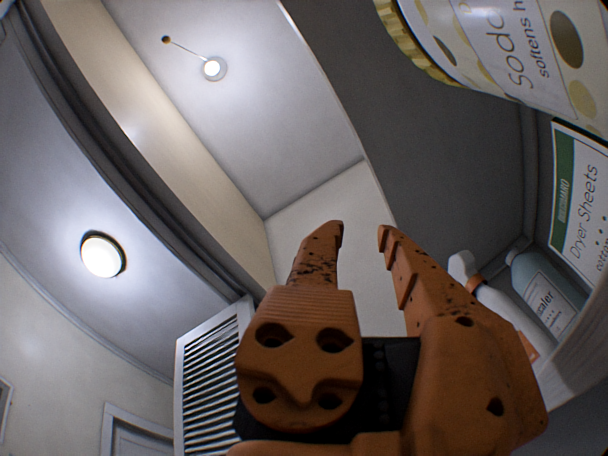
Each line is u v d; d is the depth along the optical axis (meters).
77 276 1.360
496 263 0.620
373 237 0.981
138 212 0.667
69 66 0.406
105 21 0.651
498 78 0.070
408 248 0.093
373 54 0.317
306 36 0.290
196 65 0.989
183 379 0.756
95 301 1.491
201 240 0.760
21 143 0.847
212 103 1.101
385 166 0.415
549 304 0.318
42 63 0.362
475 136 0.419
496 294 0.279
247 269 0.871
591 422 0.184
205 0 0.828
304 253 0.088
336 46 0.304
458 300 0.067
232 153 1.247
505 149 0.450
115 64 0.634
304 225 1.255
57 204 1.102
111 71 0.592
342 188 1.313
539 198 0.500
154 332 1.746
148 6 0.764
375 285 0.830
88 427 1.041
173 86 1.012
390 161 0.412
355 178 1.318
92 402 1.225
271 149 1.280
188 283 1.579
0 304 0.881
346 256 0.985
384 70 0.332
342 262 0.974
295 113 1.212
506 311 0.254
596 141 0.092
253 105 1.150
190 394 0.744
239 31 0.950
